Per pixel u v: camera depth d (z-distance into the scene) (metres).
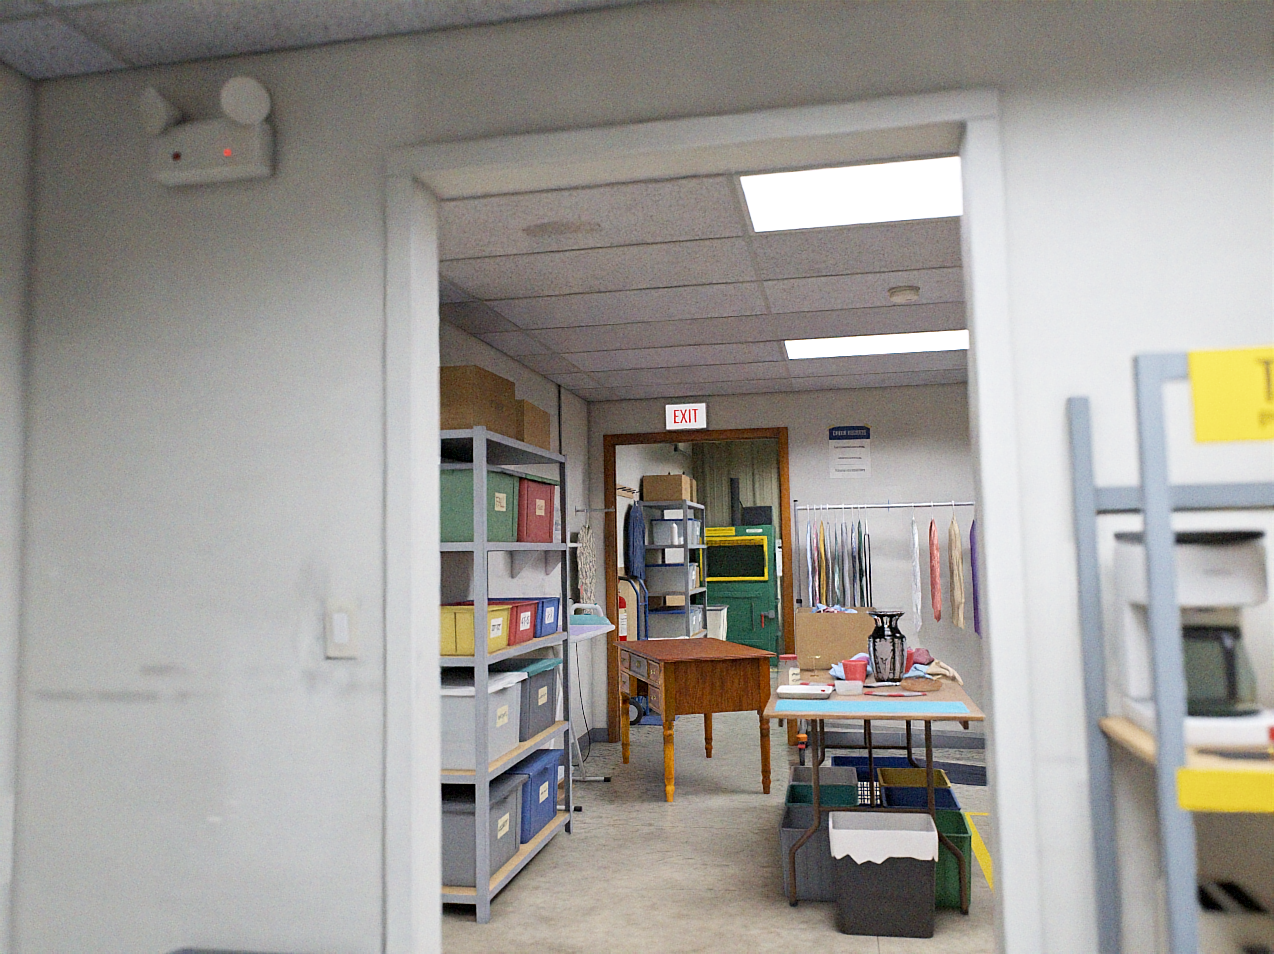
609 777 5.940
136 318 2.223
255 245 2.179
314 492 2.107
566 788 4.905
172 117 2.160
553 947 3.462
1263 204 1.787
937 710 3.582
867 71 1.945
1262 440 1.349
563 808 5.286
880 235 3.600
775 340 5.359
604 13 2.061
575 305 4.524
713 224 3.441
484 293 4.290
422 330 2.125
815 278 4.154
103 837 2.142
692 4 2.025
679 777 6.023
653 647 6.093
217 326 2.182
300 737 2.071
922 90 1.921
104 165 2.270
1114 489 1.786
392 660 2.029
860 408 7.012
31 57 2.213
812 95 1.962
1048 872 1.772
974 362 1.893
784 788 5.693
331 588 2.082
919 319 4.943
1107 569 1.791
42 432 2.249
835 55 1.959
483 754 3.745
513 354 5.607
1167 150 1.825
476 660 3.778
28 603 2.222
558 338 5.217
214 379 2.173
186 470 2.170
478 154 2.077
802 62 1.971
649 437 7.277
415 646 2.032
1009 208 1.872
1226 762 1.374
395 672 2.026
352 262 2.130
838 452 7.017
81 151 2.285
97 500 2.208
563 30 2.076
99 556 2.196
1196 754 1.426
